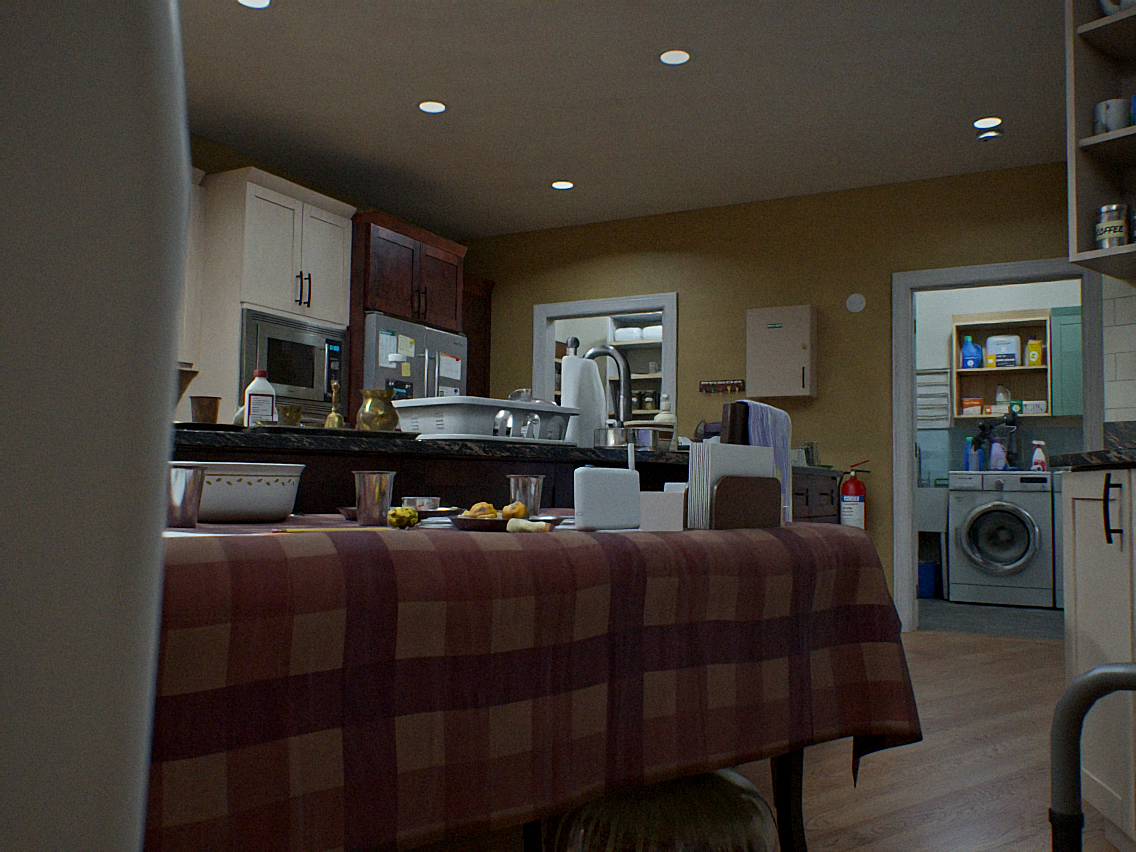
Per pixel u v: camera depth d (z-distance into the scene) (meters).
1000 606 7.021
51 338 0.131
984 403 7.833
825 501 4.279
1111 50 2.534
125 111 0.133
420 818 0.933
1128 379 2.566
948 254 5.684
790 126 4.973
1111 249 2.339
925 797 2.581
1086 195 2.450
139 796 0.149
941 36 3.970
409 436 2.136
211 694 0.813
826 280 6.017
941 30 3.919
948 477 7.228
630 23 3.898
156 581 0.147
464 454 2.151
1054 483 6.877
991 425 7.247
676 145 5.272
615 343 8.263
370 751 0.901
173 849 0.791
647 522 1.434
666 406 3.441
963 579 7.128
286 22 3.933
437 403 2.413
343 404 5.291
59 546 0.135
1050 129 4.961
